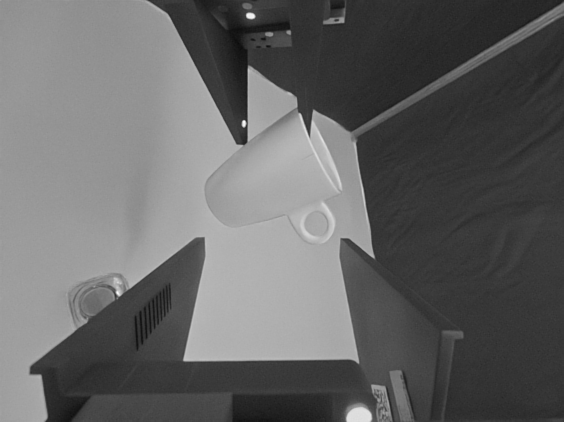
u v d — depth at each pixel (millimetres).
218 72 150
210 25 137
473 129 625
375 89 731
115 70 404
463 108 653
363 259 88
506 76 593
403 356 60
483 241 571
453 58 641
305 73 140
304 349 494
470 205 606
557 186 496
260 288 467
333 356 541
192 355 358
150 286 65
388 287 68
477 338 552
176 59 492
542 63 545
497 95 599
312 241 187
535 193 519
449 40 594
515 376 494
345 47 600
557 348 459
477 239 580
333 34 564
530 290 497
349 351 579
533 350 482
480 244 575
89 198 331
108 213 340
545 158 514
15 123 303
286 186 168
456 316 587
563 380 447
